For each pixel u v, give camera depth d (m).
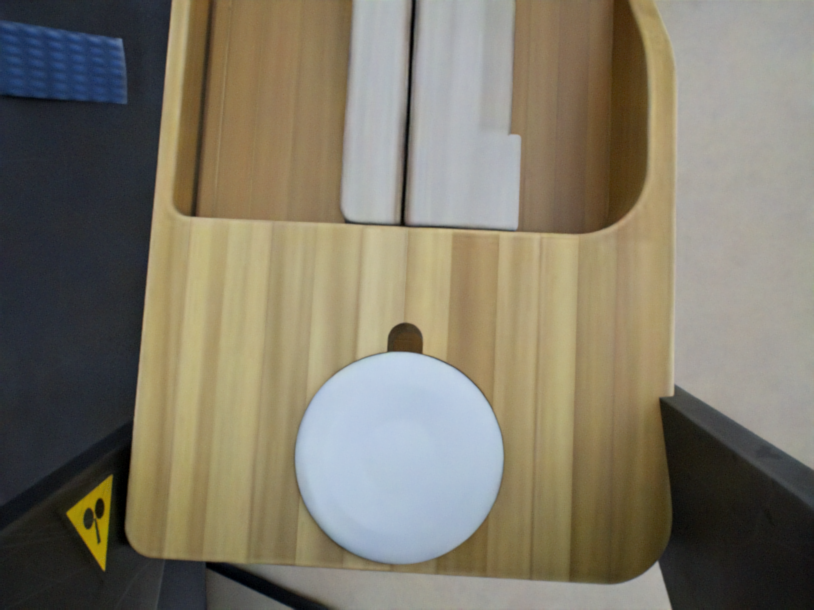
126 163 0.225
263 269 0.096
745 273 0.215
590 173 0.117
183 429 0.094
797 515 0.059
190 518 0.092
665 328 0.094
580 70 0.119
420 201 0.096
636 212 0.095
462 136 0.097
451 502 0.089
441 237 0.096
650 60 0.099
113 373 0.229
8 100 0.193
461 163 0.097
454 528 0.088
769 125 0.206
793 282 0.208
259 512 0.092
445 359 0.094
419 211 0.096
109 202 0.222
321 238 0.096
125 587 0.093
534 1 0.120
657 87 0.097
